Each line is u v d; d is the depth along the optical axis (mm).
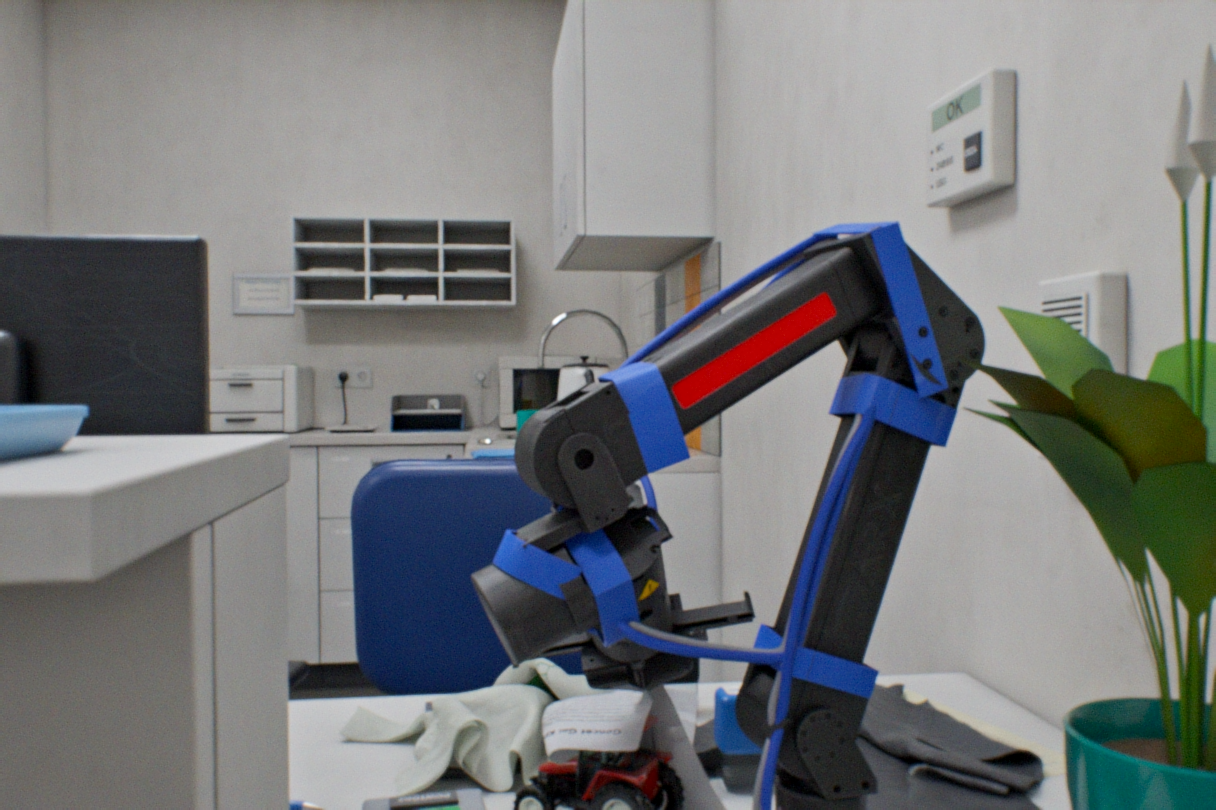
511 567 622
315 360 4021
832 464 711
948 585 1248
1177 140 622
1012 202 1091
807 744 652
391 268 4045
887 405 671
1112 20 916
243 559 441
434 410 3803
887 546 682
